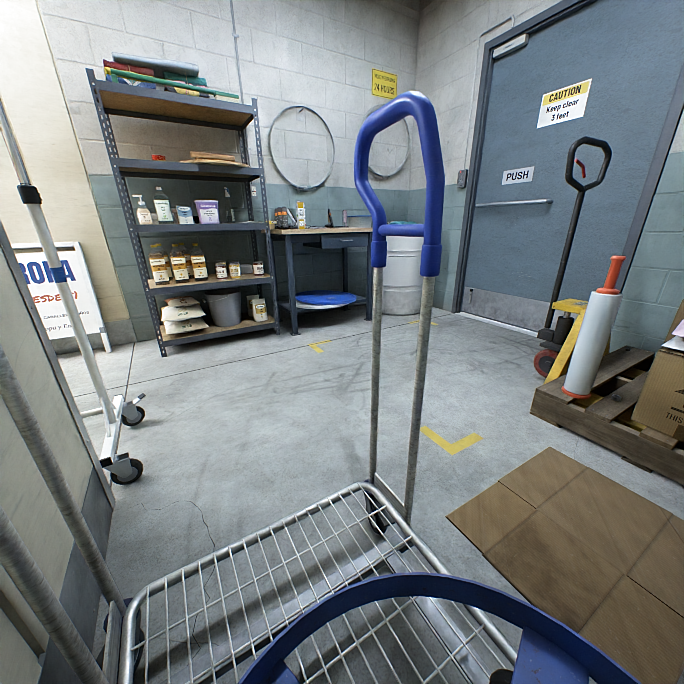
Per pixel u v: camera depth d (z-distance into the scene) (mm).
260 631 576
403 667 646
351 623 718
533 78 2182
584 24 1892
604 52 1840
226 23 2145
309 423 1442
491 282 2786
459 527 931
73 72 1859
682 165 1629
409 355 2164
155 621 728
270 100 2427
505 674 449
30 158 1882
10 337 644
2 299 648
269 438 1345
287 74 2429
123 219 2200
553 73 2076
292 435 1362
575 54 1957
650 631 688
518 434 1346
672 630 690
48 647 533
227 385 1797
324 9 2416
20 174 871
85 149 1990
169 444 1318
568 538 891
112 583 589
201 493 1074
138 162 1793
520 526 930
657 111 1704
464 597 493
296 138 2612
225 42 2175
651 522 934
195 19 2058
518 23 2146
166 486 1105
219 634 703
